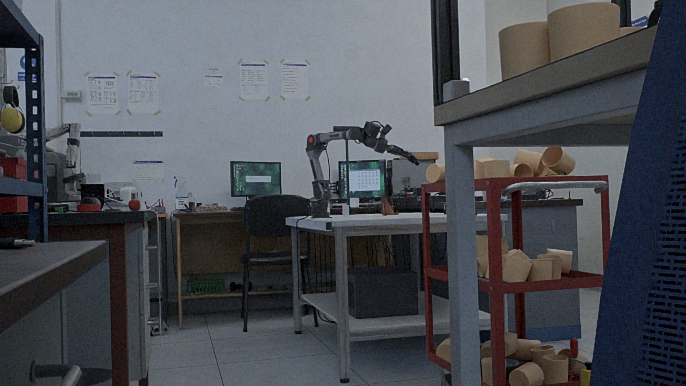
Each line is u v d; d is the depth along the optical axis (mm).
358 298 3005
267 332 3914
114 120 4584
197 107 4734
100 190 1835
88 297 2243
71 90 4488
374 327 2799
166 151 4671
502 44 813
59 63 4486
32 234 1497
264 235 4009
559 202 3460
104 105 4568
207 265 4636
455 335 872
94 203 1715
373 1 5103
